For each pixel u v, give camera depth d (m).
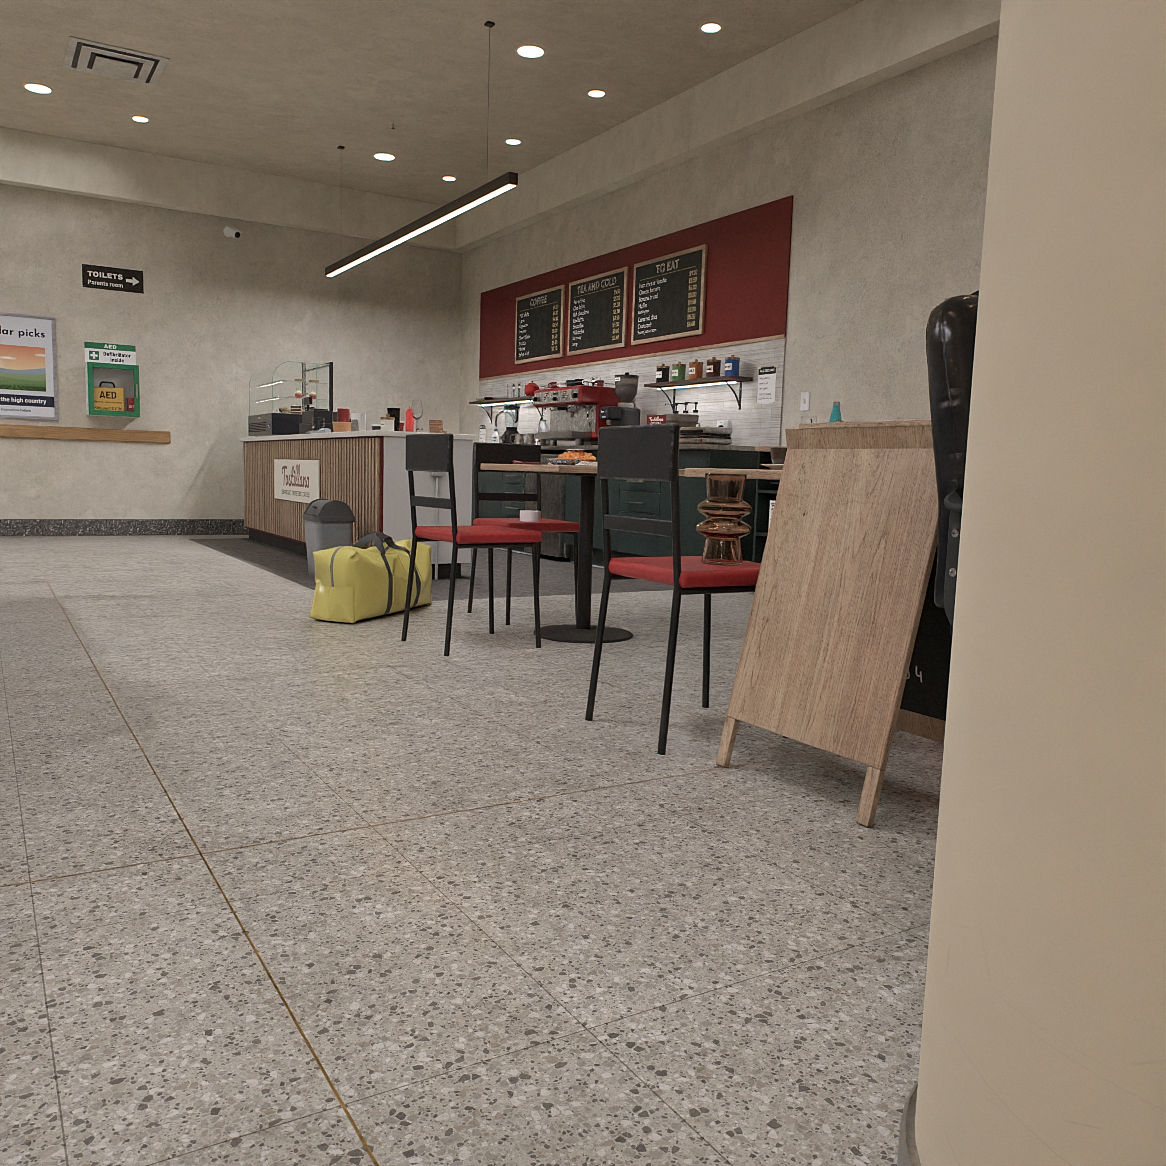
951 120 5.300
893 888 1.769
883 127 5.692
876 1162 1.058
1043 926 0.666
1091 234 0.621
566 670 3.608
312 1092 1.146
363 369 10.183
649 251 7.656
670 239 7.422
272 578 6.169
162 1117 1.095
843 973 1.459
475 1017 1.313
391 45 6.398
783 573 2.412
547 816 2.083
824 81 5.878
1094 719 0.628
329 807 2.097
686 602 5.619
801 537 2.384
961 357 1.780
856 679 2.162
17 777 2.230
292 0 5.816
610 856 1.876
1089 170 0.621
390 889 1.701
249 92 7.289
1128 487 0.604
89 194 8.659
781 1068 1.220
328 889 1.694
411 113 7.622
